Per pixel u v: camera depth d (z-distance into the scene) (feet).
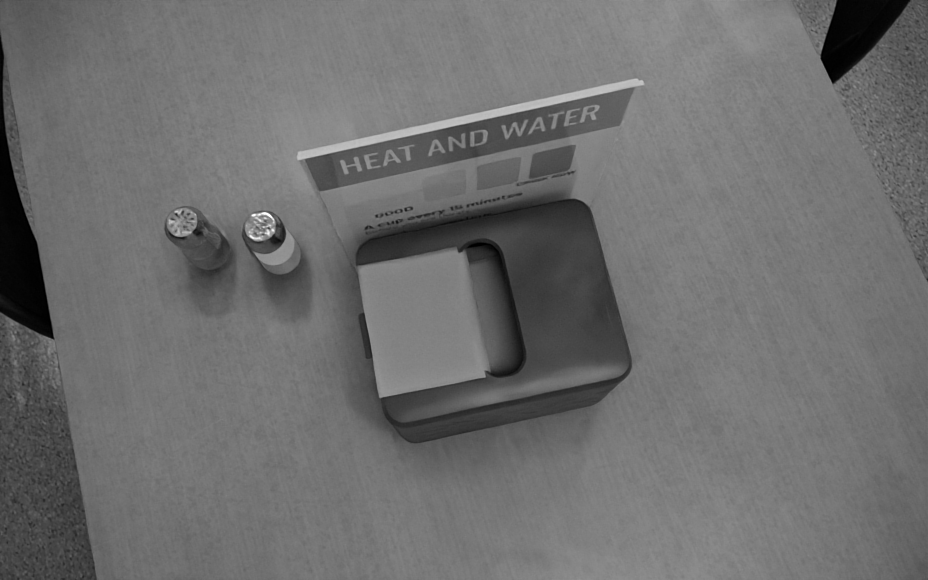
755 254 2.632
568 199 2.185
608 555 2.394
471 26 2.871
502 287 2.271
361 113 2.788
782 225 2.657
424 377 2.046
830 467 2.451
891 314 2.573
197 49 2.863
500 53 2.841
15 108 2.813
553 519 2.424
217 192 2.718
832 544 2.393
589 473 2.457
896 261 2.619
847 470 2.448
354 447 2.489
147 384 2.550
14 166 5.384
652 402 2.511
